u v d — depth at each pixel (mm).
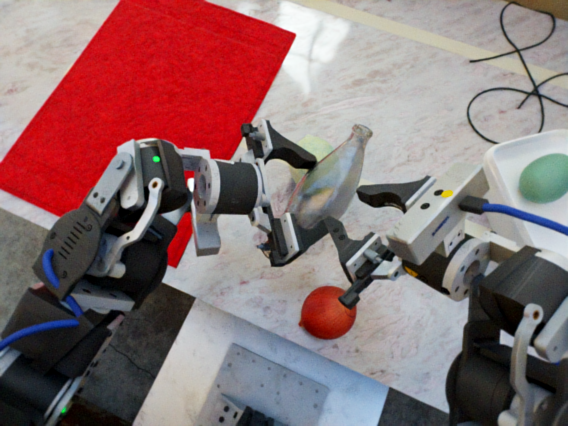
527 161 573
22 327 329
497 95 689
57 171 633
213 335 840
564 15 876
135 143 353
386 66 707
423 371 546
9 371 336
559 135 584
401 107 680
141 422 786
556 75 698
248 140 460
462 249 317
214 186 376
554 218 545
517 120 674
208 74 694
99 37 718
